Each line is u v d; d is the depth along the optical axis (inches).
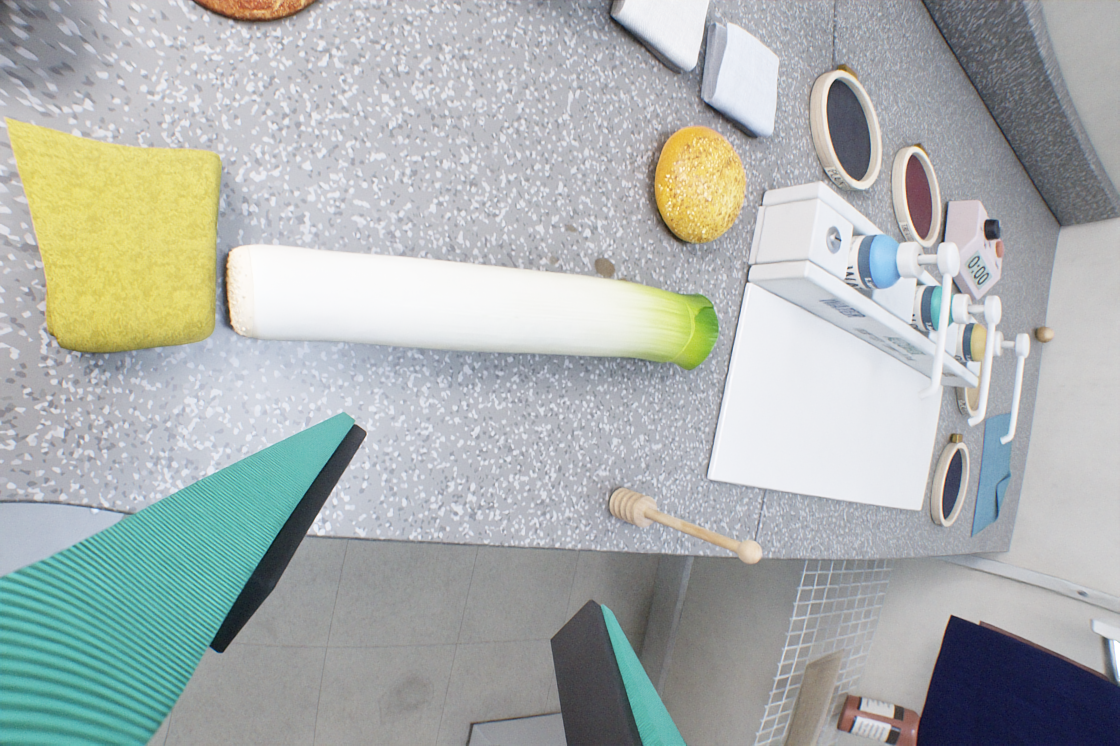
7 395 8.13
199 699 40.80
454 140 12.12
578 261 14.15
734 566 60.77
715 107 15.93
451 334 10.84
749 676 56.46
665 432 16.32
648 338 13.44
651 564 67.09
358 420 11.49
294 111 10.30
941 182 25.96
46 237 7.40
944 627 42.54
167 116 9.02
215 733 41.51
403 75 11.38
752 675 56.23
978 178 29.43
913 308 20.16
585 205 14.13
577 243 14.09
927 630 43.68
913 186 23.54
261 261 9.02
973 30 25.29
